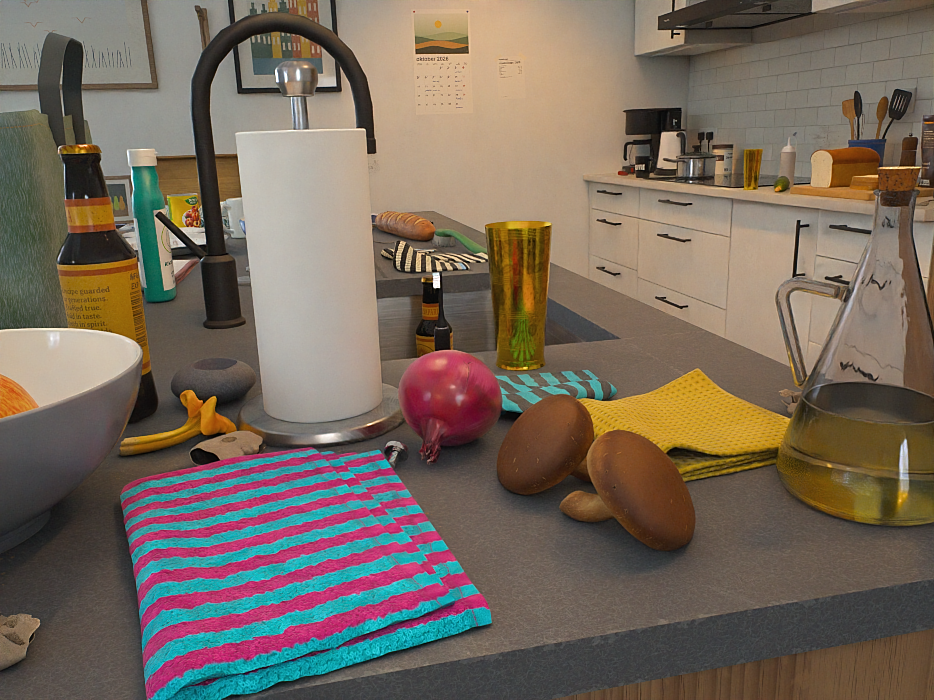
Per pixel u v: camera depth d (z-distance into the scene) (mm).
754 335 2907
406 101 4014
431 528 461
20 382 586
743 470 541
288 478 520
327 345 612
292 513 471
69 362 583
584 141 4271
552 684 372
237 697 338
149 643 355
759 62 3680
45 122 884
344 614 370
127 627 390
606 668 376
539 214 4315
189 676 329
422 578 397
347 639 357
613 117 4275
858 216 2332
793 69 3447
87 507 522
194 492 505
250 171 588
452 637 373
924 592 409
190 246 1056
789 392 648
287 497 492
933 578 408
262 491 502
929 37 2735
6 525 437
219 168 3872
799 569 420
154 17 3675
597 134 4278
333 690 346
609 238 4123
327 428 614
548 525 475
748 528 464
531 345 782
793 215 2625
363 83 991
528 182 4258
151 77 3713
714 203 3095
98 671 359
